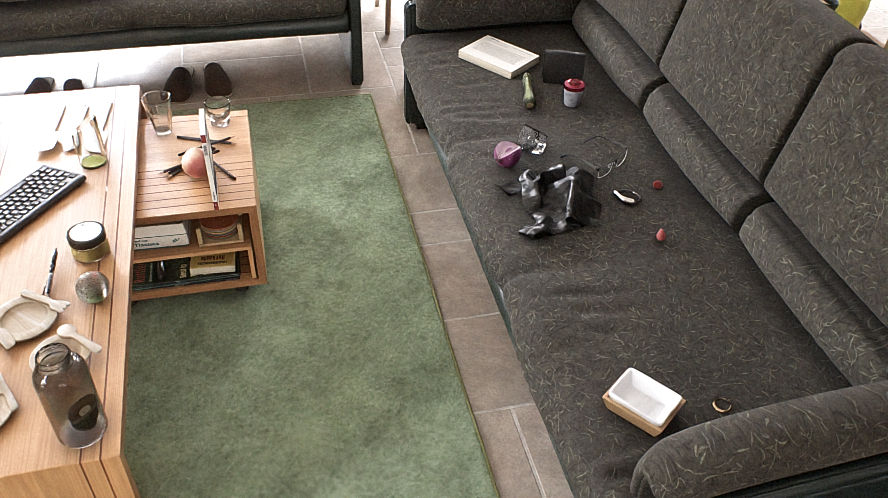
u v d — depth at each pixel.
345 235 2.522
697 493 1.249
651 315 1.746
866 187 1.529
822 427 1.271
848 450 1.269
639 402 1.535
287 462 1.891
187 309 2.259
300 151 2.868
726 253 1.911
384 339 2.196
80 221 1.957
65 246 1.886
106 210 1.992
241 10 2.890
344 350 2.162
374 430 1.966
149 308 2.259
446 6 2.630
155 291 2.203
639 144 2.256
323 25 3.006
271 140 2.911
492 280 1.965
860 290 1.537
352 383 2.081
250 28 2.950
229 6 2.885
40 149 2.156
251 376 2.079
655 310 1.760
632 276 1.839
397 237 2.527
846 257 1.564
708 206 2.051
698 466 1.254
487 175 2.122
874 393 1.318
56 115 2.297
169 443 1.922
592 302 1.768
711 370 1.631
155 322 2.216
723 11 1.941
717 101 1.952
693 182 2.047
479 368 2.145
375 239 2.511
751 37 1.845
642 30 2.292
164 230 2.130
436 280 2.399
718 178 1.959
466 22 2.682
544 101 2.416
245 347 2.156
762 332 1.719
